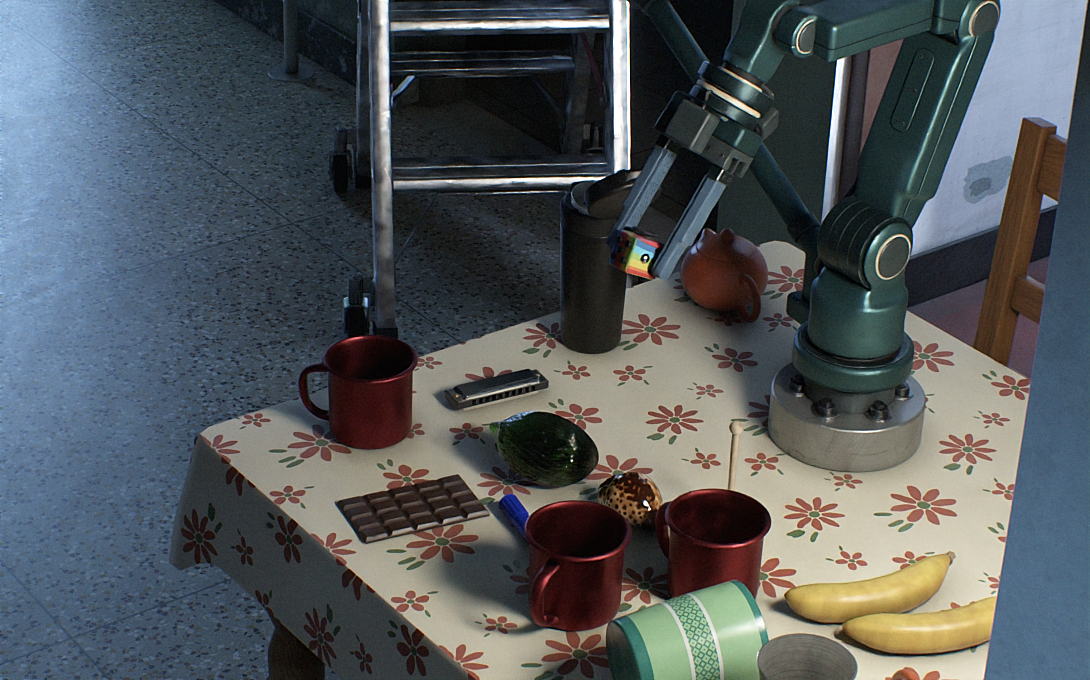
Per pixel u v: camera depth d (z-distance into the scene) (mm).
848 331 2159
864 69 3664
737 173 2027
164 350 3887
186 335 3934
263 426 2237
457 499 2127
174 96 4805
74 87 4831
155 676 3121
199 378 3811
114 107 4748
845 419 2193
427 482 2150
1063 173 818
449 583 2022
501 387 2281
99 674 3120
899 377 2185
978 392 2338
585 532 2006
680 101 2032
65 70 4908
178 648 3177
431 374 2334
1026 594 893
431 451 2208
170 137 4628
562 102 4833
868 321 2151
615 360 2370
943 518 2136
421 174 3835
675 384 2332
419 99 4815
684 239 2021
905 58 2123
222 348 3900
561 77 4948
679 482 2175
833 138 3736
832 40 1979
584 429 2252
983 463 2221
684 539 1954
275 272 4142
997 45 3972
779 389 2237
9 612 3233
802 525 2118
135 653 3163
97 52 4999
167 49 5024
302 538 2084
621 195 2241
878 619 1944
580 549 2015
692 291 2455
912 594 1988
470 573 2036
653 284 2517
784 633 1974
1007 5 3944
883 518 2133
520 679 1907
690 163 4592
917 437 2223
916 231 4046
